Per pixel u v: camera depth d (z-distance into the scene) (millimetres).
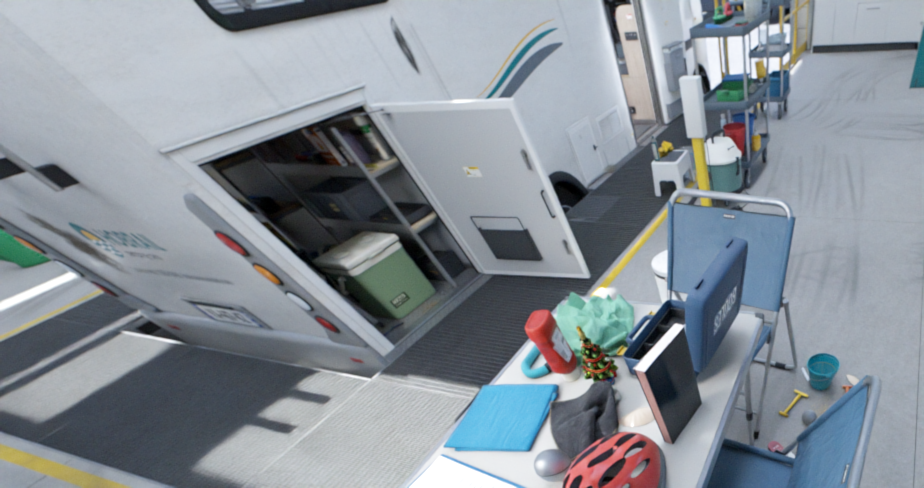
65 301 2863
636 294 2398
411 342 2262
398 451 1771
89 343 2502
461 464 790
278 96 1630
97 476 1806
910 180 3094
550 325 798
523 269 2559
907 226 2664
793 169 3389
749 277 1365
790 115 4291
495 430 827
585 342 807
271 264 1708
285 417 1958
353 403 1984
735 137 3045
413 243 2691
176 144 1418
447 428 1839
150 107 1355
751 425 1384
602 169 3593
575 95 3131
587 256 2735
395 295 2342
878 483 1504
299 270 1796
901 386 1795
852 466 609
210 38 1443
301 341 2256
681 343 682
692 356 783
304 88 1696
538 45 2727
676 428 778
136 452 1887
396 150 2069
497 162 2005
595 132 3428
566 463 721
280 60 1615
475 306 2446
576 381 919
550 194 2097
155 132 1374
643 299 2360
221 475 1775
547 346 808
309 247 3040
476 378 2036
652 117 4388
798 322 2125
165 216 1653
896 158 3376
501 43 2477
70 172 1579
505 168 2023
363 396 2011
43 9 1156
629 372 925
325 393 2046
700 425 813
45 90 1258
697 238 1368
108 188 1598
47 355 2452
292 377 2151
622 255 2698
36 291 2994
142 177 1484
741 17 2810
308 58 1690
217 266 1877
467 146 1965
